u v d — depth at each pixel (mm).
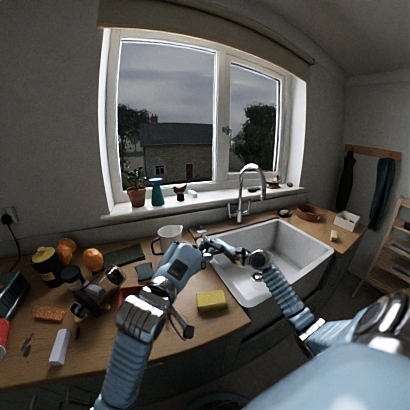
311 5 447
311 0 415
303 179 1276
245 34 621
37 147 422
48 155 460
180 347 296
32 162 426
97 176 607
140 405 405
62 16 264
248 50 670
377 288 1162
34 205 477
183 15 462
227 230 867
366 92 1037
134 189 811
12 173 383
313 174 1333
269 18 606
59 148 479
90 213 636
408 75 625
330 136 1309
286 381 65
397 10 280
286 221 984
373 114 1053
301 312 334
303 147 1154
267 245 1038
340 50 751
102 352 238
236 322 373
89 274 481
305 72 893
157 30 452
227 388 615
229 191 1078
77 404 172
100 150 582
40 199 488
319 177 1403
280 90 1099
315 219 963
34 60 287
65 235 570
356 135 1297
